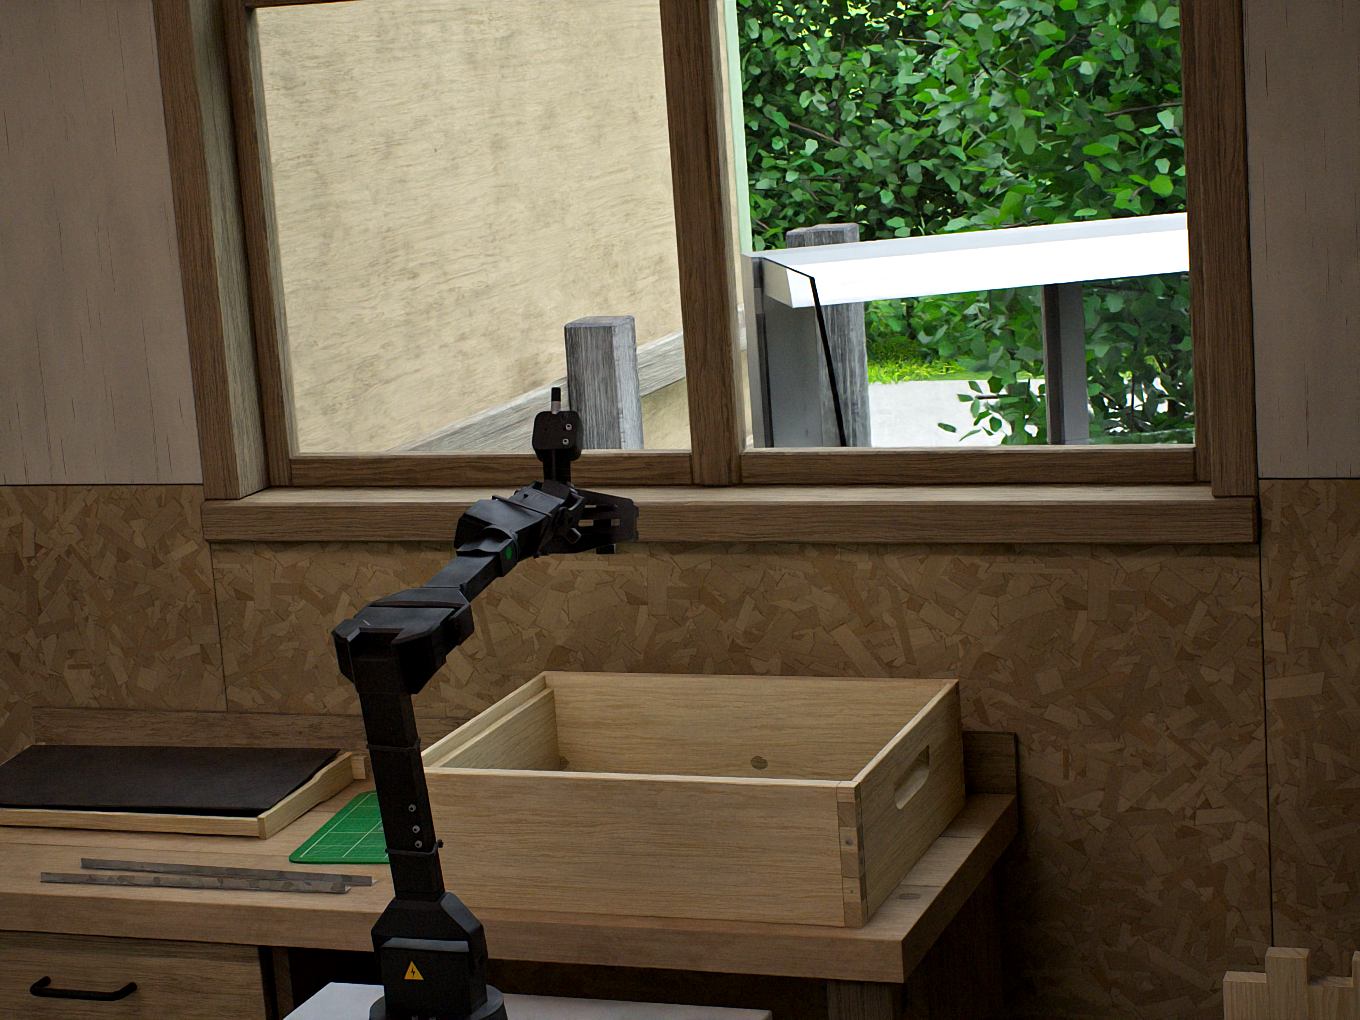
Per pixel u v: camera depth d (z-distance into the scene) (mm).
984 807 3162
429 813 2522
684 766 3268
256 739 3537
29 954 3135
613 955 2870
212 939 3034
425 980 2561
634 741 3283
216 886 3074
